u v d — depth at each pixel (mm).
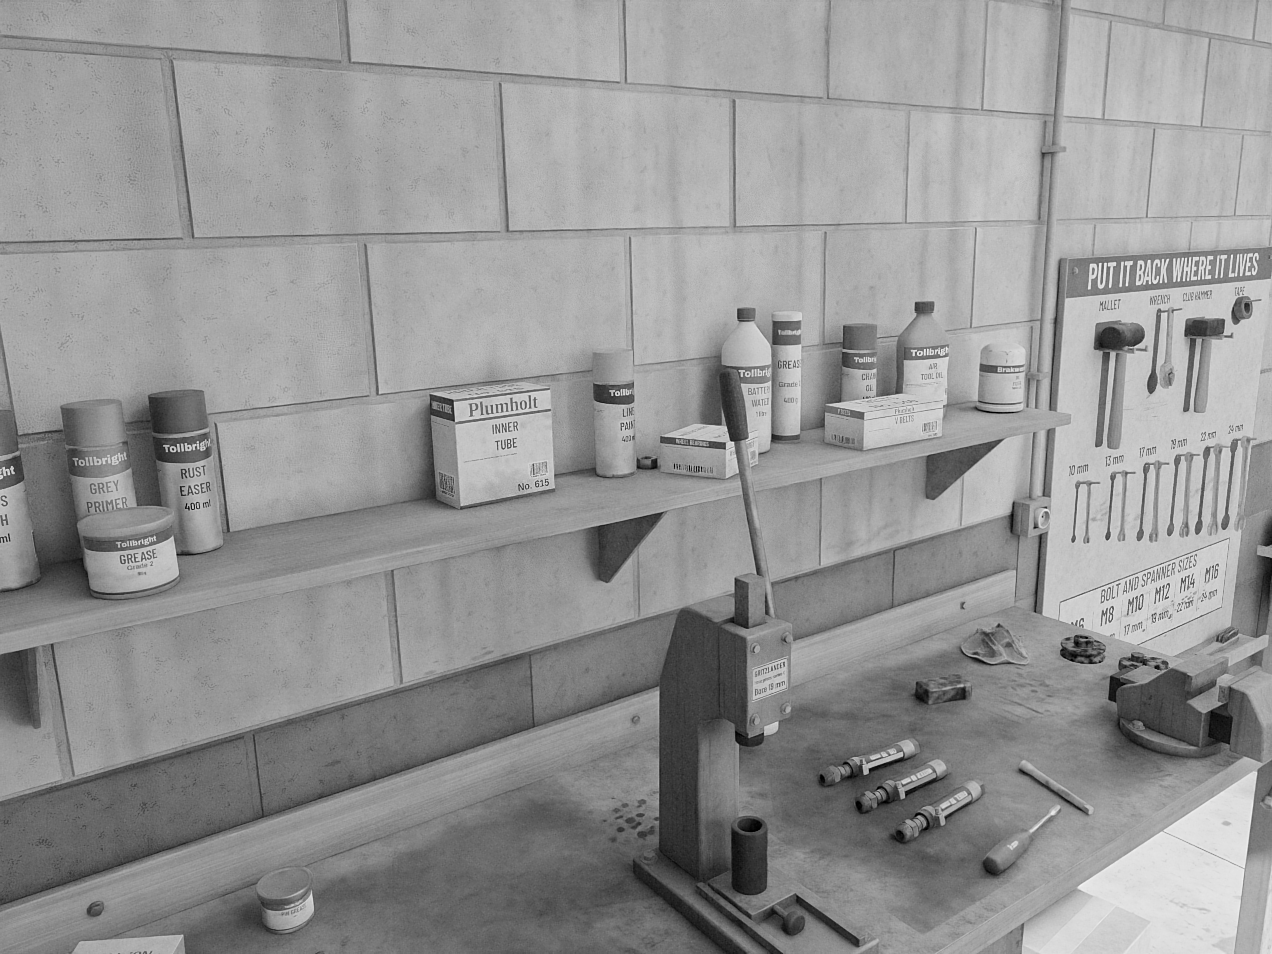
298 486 1433
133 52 1228
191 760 1413
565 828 1597
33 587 1177
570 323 1643
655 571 1837
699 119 1719
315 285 1398
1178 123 2569
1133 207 2518
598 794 1691
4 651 1043
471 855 1533
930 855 1506
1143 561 2808
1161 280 2609
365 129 1400
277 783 1492
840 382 2027
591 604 1766
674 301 1756
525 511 1451
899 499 2195
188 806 1422
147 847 1399
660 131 1678
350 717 1541
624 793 1692
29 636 1054
